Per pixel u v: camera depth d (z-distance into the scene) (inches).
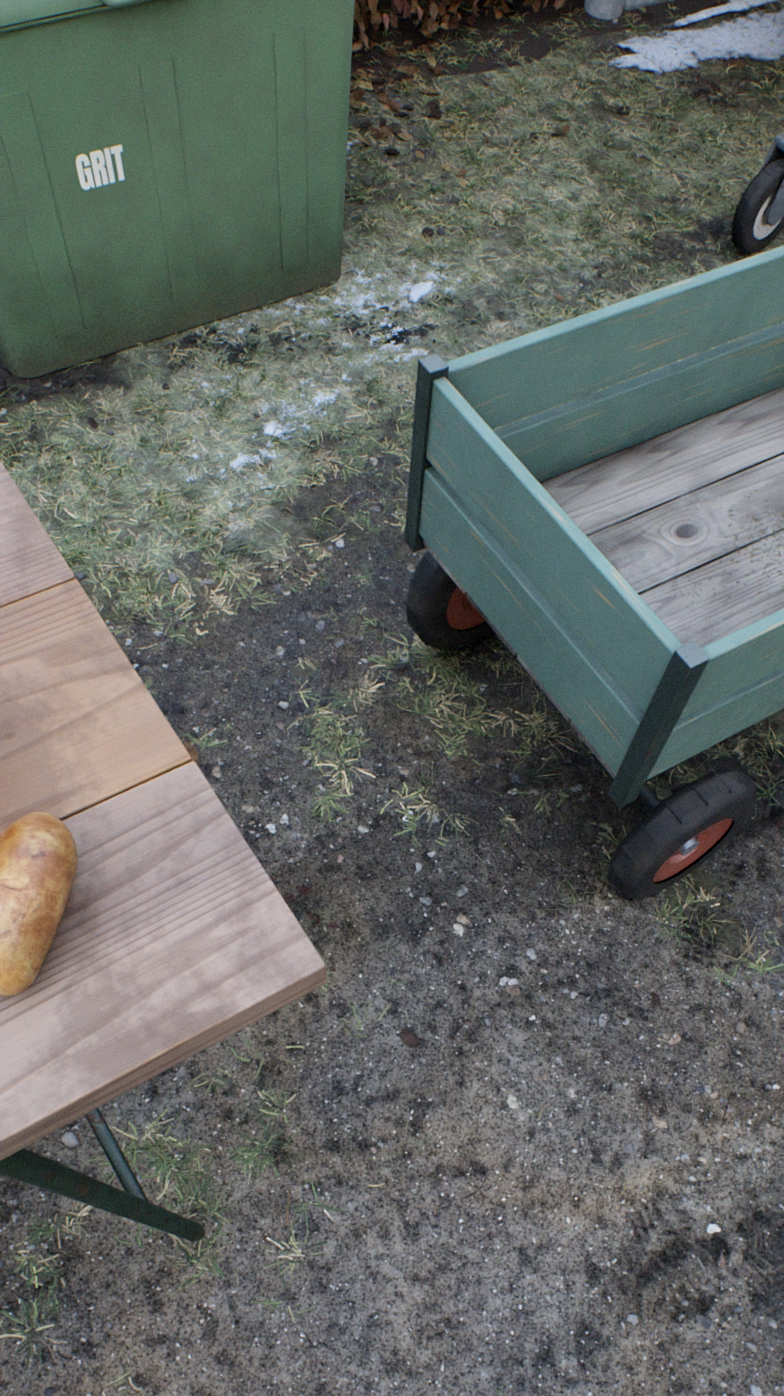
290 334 72.38
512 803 58.34
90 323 67.02
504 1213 49.15
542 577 41.41
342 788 57.68
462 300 75.62
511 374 43.44
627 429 51.30
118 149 58.84
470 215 79.83
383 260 76.60
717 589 49.47
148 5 53.52
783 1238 49.92
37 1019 19.81
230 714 58.96
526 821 57.95
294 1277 47.09
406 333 73.57
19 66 52.70
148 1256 46.84
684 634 48.12
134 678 23.17
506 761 59.44
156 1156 48.66
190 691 59.35
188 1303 46.20
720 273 45.59
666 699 37.97
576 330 43.35
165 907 21.00
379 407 70.23
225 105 60.03
